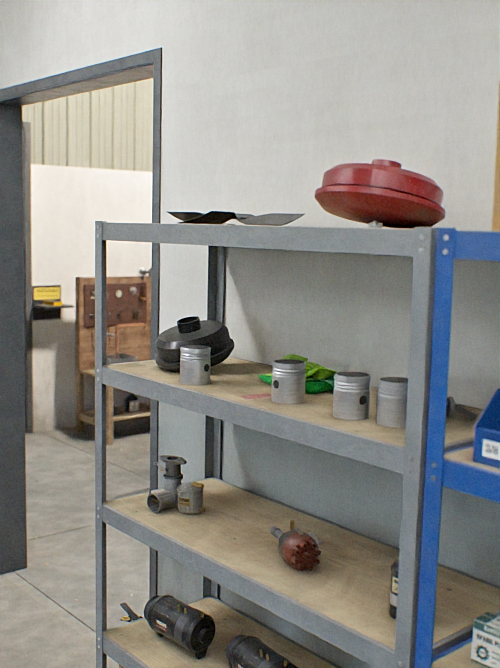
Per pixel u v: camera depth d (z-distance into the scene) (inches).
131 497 103.69
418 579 65.12
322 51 93.65
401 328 87.67
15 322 167.40
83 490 226.95
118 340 293.64
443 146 82.19
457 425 72.88
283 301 101.16
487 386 80.13
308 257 97.45
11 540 171.96
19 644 143.01
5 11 153.19
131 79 130.57
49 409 291.14
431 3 82.11
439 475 62.20
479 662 65.17
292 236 72.70
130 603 159.86
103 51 128.40
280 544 83.78
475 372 81.07
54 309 287.97
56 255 286.48
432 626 63.56
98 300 98.01
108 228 95.55
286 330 101.09
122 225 93.27
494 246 57.55
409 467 64.32
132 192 303.31
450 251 60.20
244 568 82.93
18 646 142.32
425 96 83.42
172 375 93.93
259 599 79.26
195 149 112.41
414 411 63.61
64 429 293.27
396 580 72.27
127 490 227.91
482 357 80.36
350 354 93.40
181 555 88.64
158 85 117.47
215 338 95.01
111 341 291.83
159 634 102.66
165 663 96.75
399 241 63.82
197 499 97.90
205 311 112.99
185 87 113.22
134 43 121.85
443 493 84.87
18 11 149.23
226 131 107.25
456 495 83.67
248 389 86.90
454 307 82.45
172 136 116.18
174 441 120.50
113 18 125.70
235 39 104.78
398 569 72.10
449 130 81.53
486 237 57.98
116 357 281.93
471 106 79.45
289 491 102.51
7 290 165.55
